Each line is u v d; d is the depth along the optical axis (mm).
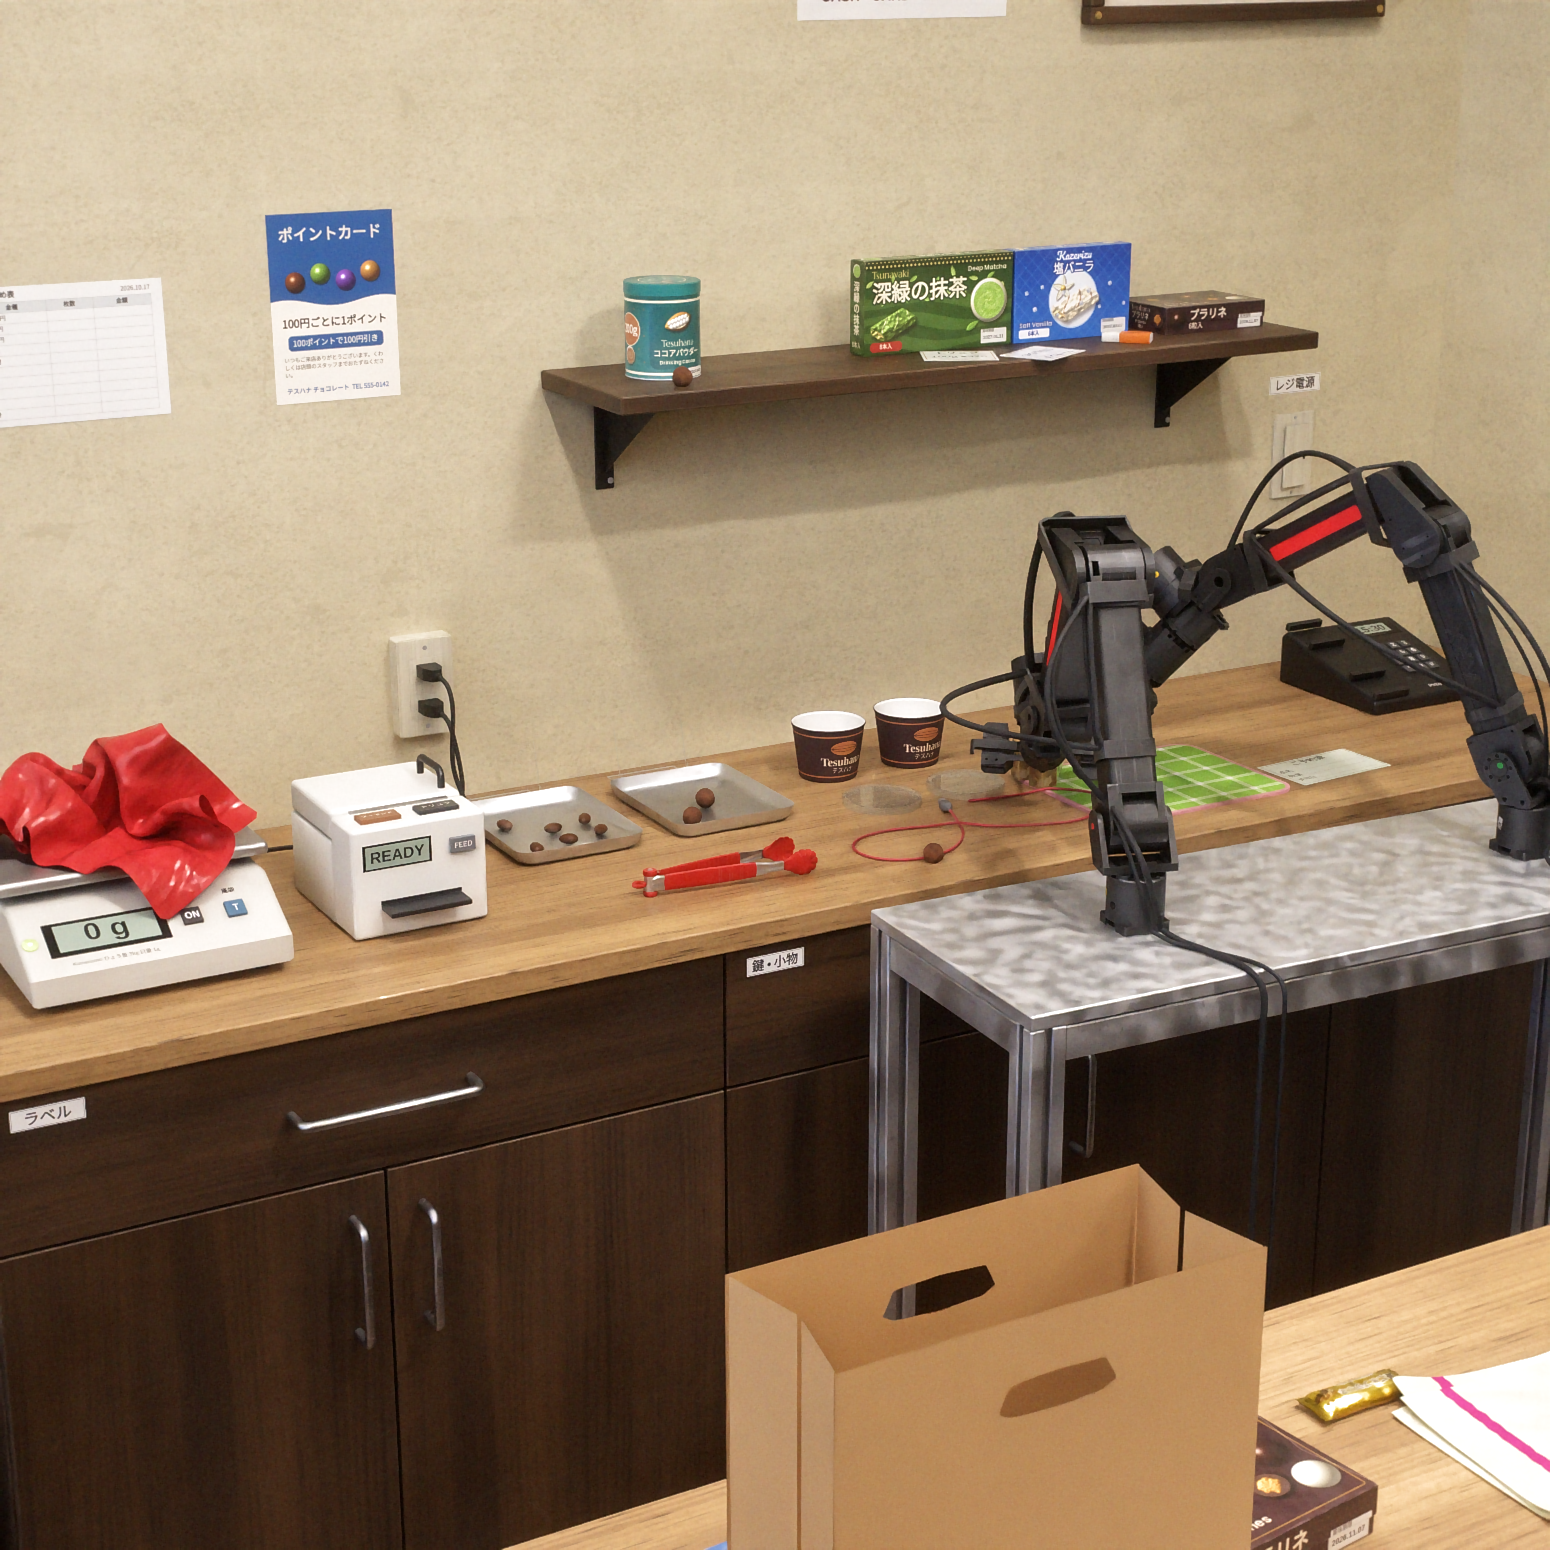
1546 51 3539
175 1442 2629
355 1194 2654
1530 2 3551
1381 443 3787
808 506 3344
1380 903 2785
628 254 3129
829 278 3271
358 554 3062
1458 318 3754
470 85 2979
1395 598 3881
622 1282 2845
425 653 3110
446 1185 2704
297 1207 2625
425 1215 2701
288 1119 2586
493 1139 2717
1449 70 3665
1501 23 3602
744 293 3219
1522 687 3660
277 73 2869
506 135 3015
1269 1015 2629
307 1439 2703
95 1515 2607
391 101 2939
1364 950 2660
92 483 2888
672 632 3296
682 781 3246
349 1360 2703
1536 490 3671
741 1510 1371
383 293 2992
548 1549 1626
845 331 3303
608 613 3244
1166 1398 1360
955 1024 2977
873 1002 2792
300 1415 2691
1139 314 3409
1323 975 2647
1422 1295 1927
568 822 3102
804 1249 2956
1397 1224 3427
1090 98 3389
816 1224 2955
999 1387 1300
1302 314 3653
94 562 2913
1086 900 2794
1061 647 2673
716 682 3347
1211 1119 3213
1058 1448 1331
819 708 3434
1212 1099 3205
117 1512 2618
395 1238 2691
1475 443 3761
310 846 2821
